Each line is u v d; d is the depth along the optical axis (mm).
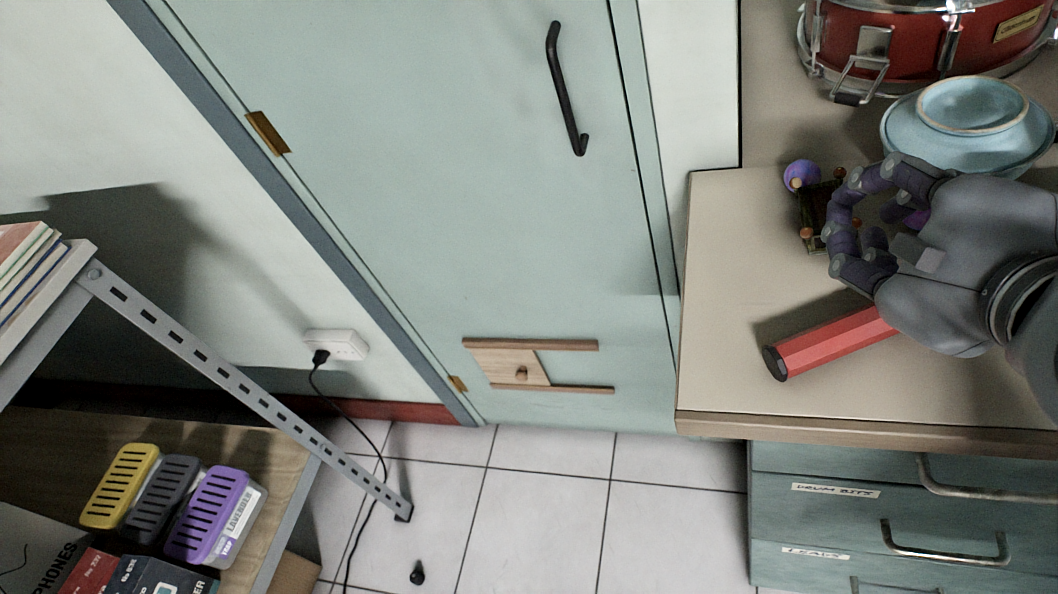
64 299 691
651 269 870
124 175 949
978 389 459
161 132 848
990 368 466
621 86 636
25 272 659
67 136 898
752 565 934
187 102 789
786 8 852
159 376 1695
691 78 614
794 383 503
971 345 353
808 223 566
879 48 641
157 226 1052
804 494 661
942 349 364
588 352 1100
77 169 962
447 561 1305
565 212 810
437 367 1274
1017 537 639
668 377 1114
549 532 1282
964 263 333
